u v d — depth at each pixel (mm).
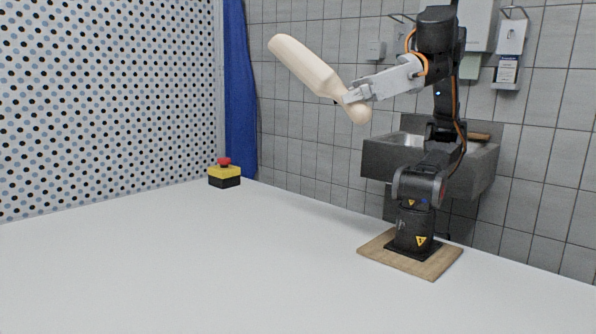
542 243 1448
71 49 838
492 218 1546
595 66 1256
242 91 2231
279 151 2223
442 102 819
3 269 632
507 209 1504
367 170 1490
